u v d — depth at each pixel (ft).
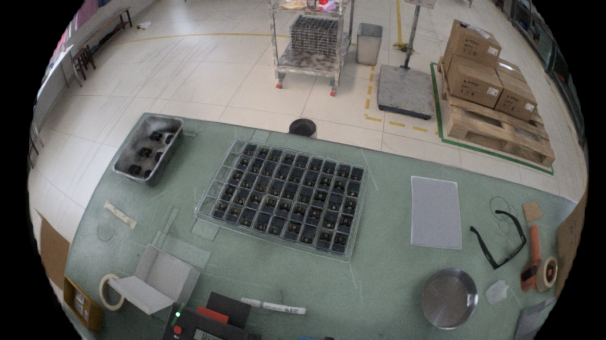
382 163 2.555
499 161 5.922
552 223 2.065
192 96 7.335
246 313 1.628
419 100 6.625
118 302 1.680
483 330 1.594
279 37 9.107
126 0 10.829
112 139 6.524
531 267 1.676
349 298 1.872
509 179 5.603
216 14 10.880
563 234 1.818
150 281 1.897
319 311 1.822
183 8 12.055
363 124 6.565
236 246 2.112
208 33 9.679
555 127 6.853
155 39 9.983
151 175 2.246
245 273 1.987
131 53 9.513
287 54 7.116
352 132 6.416
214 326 1.319
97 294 1.748
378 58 8.285
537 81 8.566
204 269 1.993
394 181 2.441
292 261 2.045
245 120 6.689
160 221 2.222
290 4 5.464
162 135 2.810
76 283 1.701
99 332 1.489
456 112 6.309
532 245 1.878
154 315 1.734
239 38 9.205
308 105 6.955
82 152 6.306
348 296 1.881
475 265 1.944
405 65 7.506
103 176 2.505
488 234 2.094
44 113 7.403
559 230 1.943
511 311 1.631
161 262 2.001
